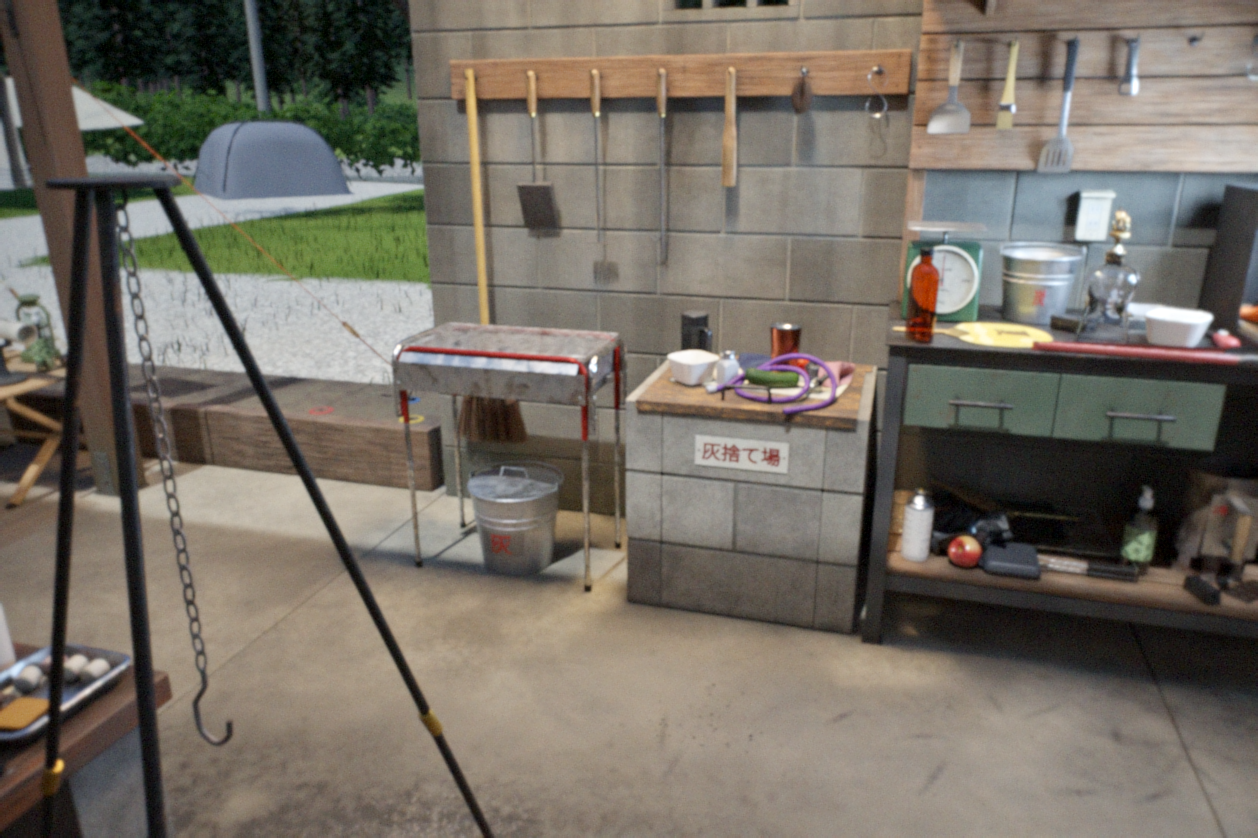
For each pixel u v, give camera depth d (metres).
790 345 2.399
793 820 1.714
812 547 2.295
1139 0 2.140
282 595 2.548
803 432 2.209
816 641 2.315
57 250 2.966
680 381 2.435
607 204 2.739
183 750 1.910
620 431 2.960
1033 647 2.287
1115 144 2.245
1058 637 2.332
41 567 2.713
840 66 2.417
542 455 3.078
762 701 2.072
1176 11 2.126
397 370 2.490
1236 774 1.835
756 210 2.618
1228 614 2.041
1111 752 1.900
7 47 2.779
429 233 2.938
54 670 0.869
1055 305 2.221
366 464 3.312
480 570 2.691
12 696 1.285
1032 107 2.271
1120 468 2.550
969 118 2.302
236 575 2.663
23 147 27.193
